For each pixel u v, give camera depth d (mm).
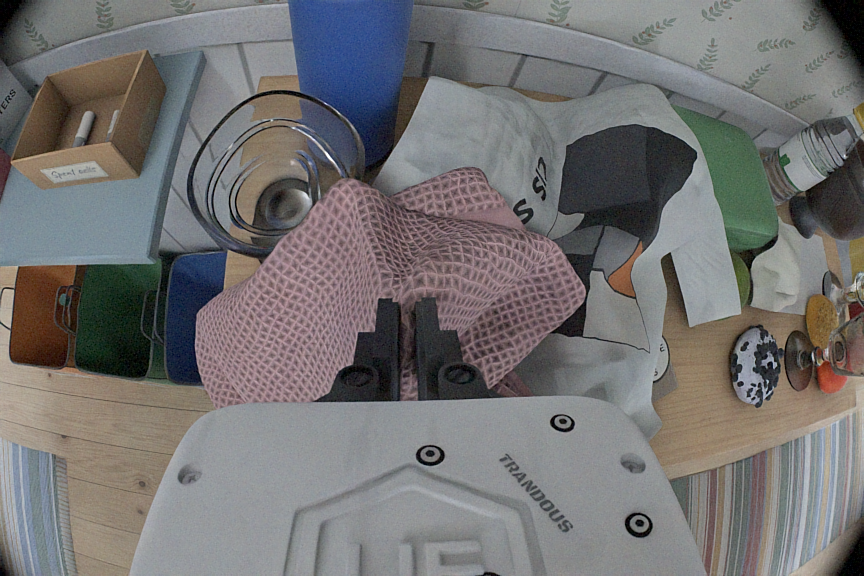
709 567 1171
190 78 342
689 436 357
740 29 291
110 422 1063
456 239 193
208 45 343
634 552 55
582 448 76
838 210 344
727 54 331
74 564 913
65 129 311
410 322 155
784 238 361
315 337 249
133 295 1023
